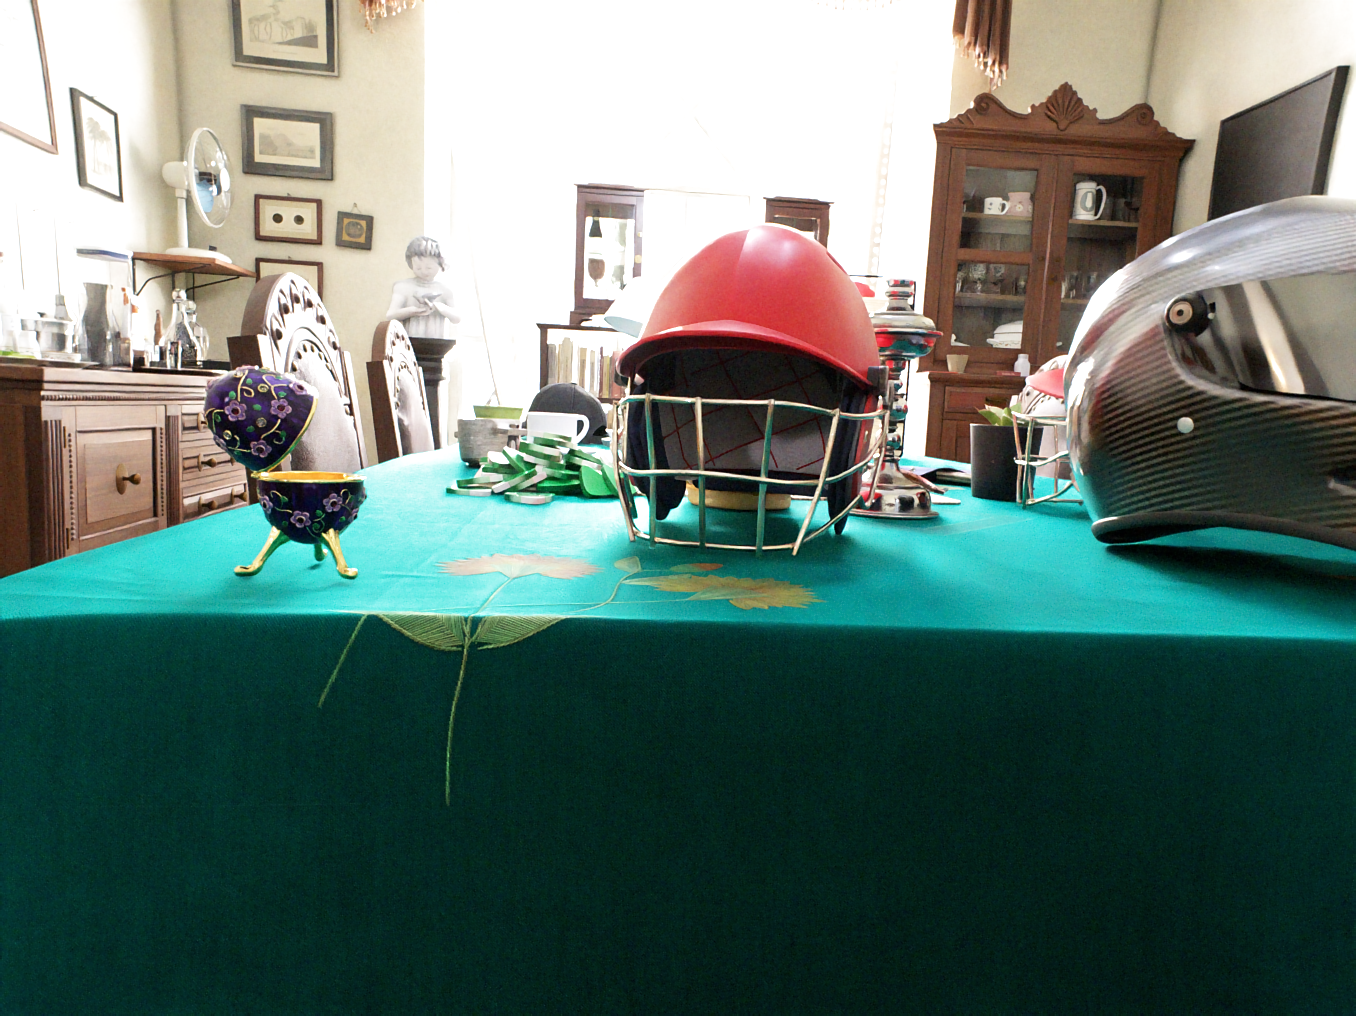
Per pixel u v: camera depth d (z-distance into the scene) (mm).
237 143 3947
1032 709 432
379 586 501
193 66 3900
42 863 394
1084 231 4181
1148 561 731
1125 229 4107
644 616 447
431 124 4059
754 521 866
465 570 560
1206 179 3892
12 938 398
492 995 418
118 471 2376
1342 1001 466
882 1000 441
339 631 400
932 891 436
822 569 623
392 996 414
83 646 387
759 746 418
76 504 2201
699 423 637
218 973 402
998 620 486
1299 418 597
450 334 4315
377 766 402
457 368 4335
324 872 403
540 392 2175
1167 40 4215
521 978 419
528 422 1538
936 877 436
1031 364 4035
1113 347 707
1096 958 457
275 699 395
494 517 809
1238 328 622
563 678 408
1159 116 4232
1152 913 454
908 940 438
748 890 421
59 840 392
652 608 476
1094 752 438
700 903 422
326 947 407
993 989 448
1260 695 444
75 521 2199
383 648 400
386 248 4054
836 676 421
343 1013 411
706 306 697
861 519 922
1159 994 458
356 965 410
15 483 2059
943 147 3890
